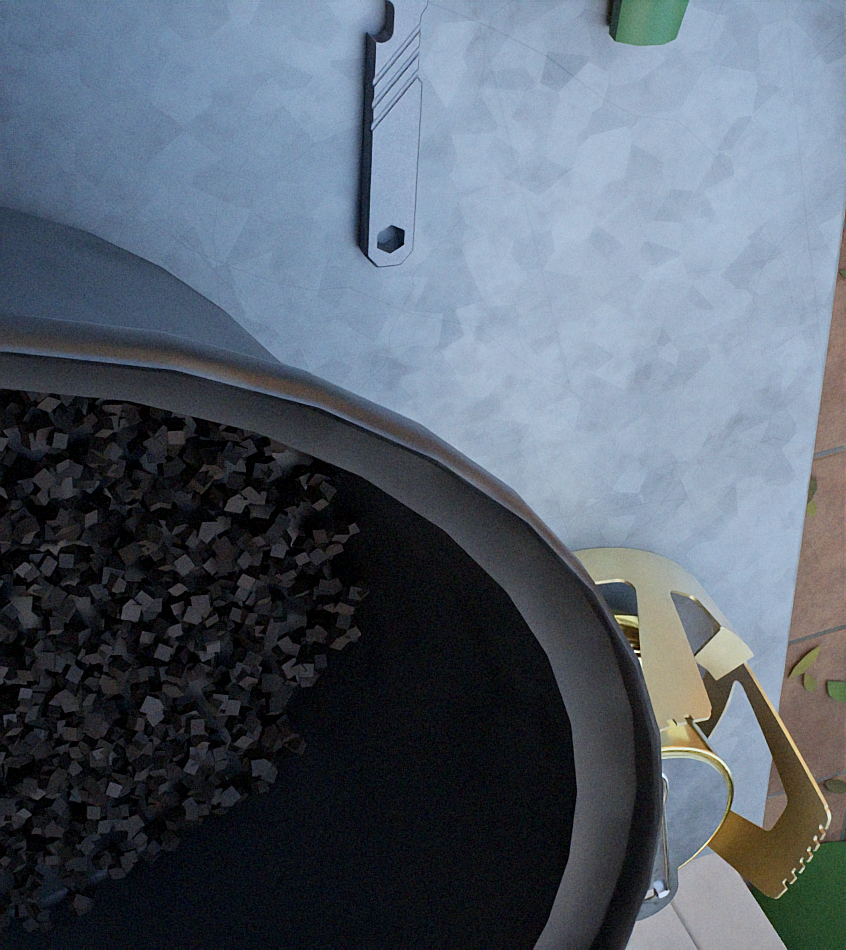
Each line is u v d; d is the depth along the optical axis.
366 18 0.326
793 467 0.449
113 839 0.440
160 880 0.440
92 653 0.368
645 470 0.430
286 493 0.380
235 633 0.404
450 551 0.311
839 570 1.853
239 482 0.358
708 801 0.431
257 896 0.423
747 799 0.539
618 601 0.457
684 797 0.426
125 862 0.433
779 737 0.453
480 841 0.367
